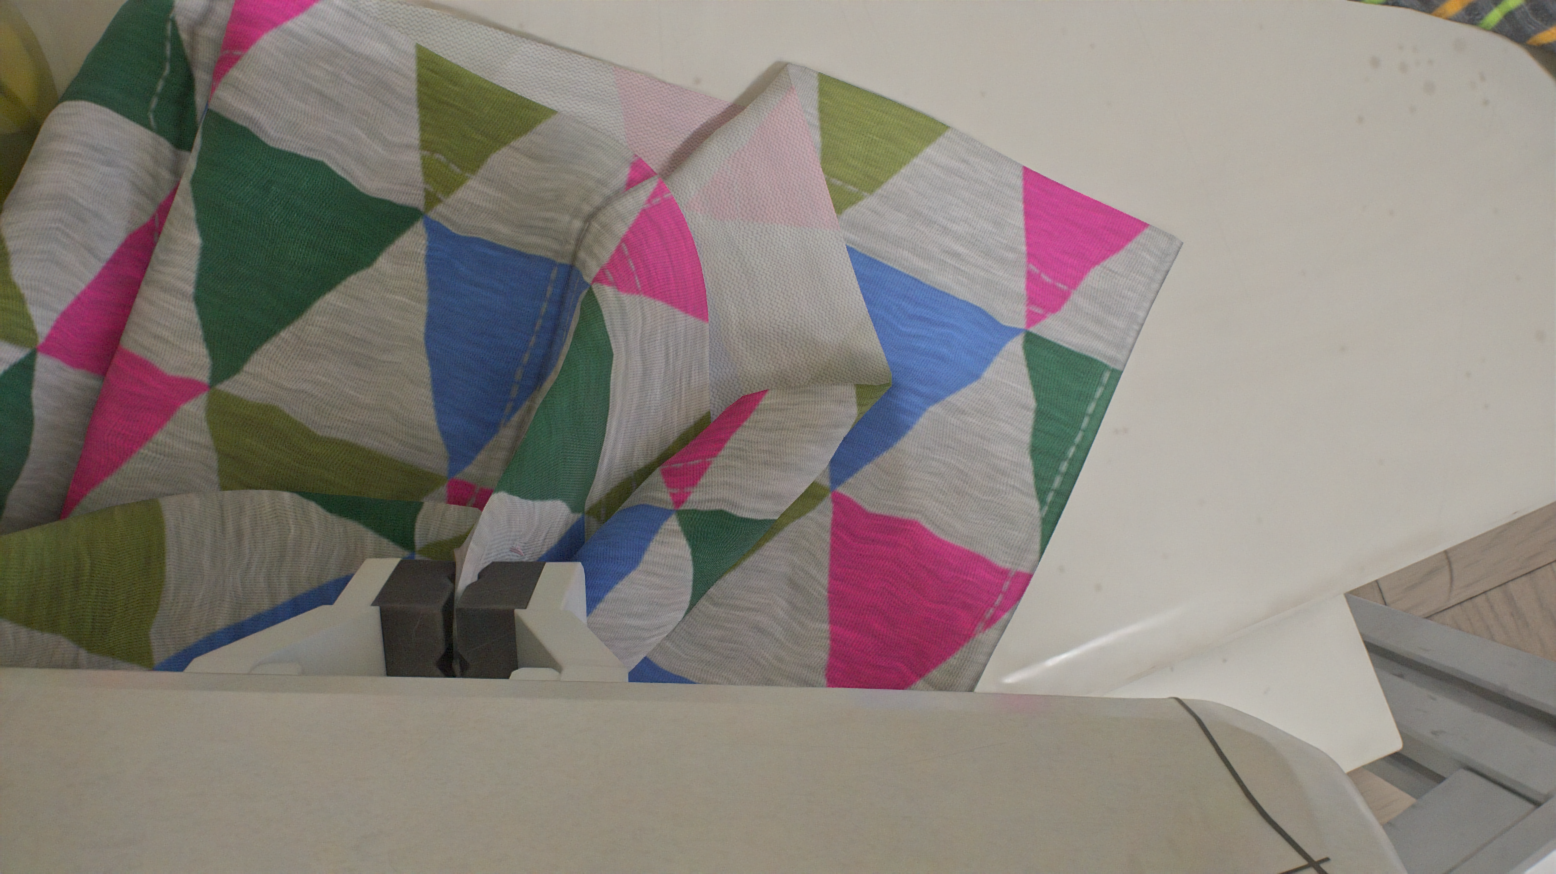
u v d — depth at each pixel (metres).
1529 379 0.232
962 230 0.224
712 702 0.139
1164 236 0.228
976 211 0.224
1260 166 0.229
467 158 0.218
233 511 0.205
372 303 0.216
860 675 0.223
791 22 0.226
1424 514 0.234
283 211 0.211
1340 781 0.124
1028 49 0.227
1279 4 0.227
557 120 0.218
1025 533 0.225
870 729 0.134
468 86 0.217
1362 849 0.113
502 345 0.213
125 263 0.208
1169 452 0.232
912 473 0.227
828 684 0.223
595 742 0.132
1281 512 0.233
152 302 0.204
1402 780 0.418
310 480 0.212
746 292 0.222
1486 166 0.230
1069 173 0.229
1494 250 0.230
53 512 0.211
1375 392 0.232
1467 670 0.386
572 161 0.215
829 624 0.225
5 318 0.191
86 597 0.191
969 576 0.224
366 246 0.216
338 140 0.213
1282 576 0.235
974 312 0.227
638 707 0.138
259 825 0.121
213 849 0.117
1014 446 0.228
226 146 0.206
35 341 0.194
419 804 0.123
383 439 0.213
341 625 0.172
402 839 0.119
